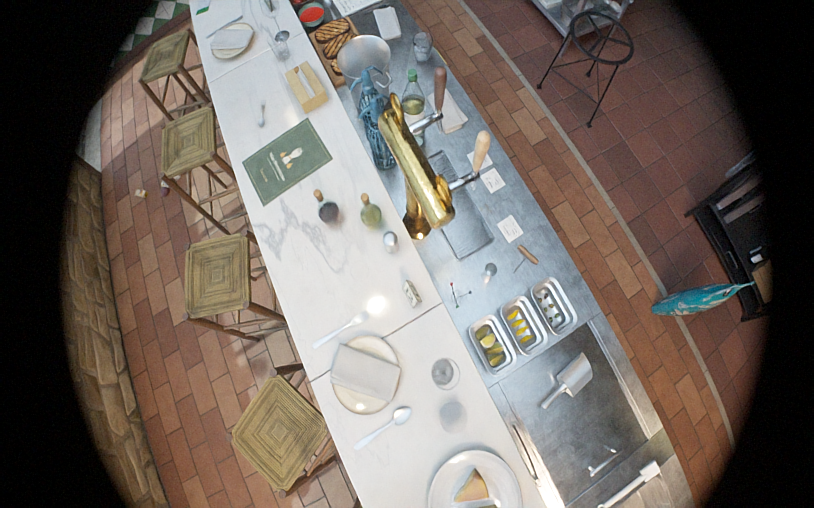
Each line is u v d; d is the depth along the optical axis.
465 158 1.260
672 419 1.790
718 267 2.007
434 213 0.786
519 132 2.282
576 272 1.141
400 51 1.401
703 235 2.065
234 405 1.887
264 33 1.294
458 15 2.584
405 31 1.431
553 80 2.392
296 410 1.209
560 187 2.172
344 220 1.070
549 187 2.173
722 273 1.996
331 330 0.985
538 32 2.520
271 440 1.185
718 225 1.944
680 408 1.803
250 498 1.756
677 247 2.049
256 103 1.200
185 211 2.210
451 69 2.433
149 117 2.444
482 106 2.344
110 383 1.736
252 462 1.155
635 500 1.118
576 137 2.264
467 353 0.959
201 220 2.188
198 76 2.521
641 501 1.116
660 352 1.891
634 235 2.077
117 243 2.171
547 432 1.020
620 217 2.110
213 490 1.765
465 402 0.926
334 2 1.482
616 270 2.024
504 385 1.060
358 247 1.047
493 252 1.166
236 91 1.220
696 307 1.618
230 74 1.244
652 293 1.982
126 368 1.933
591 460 0.997
